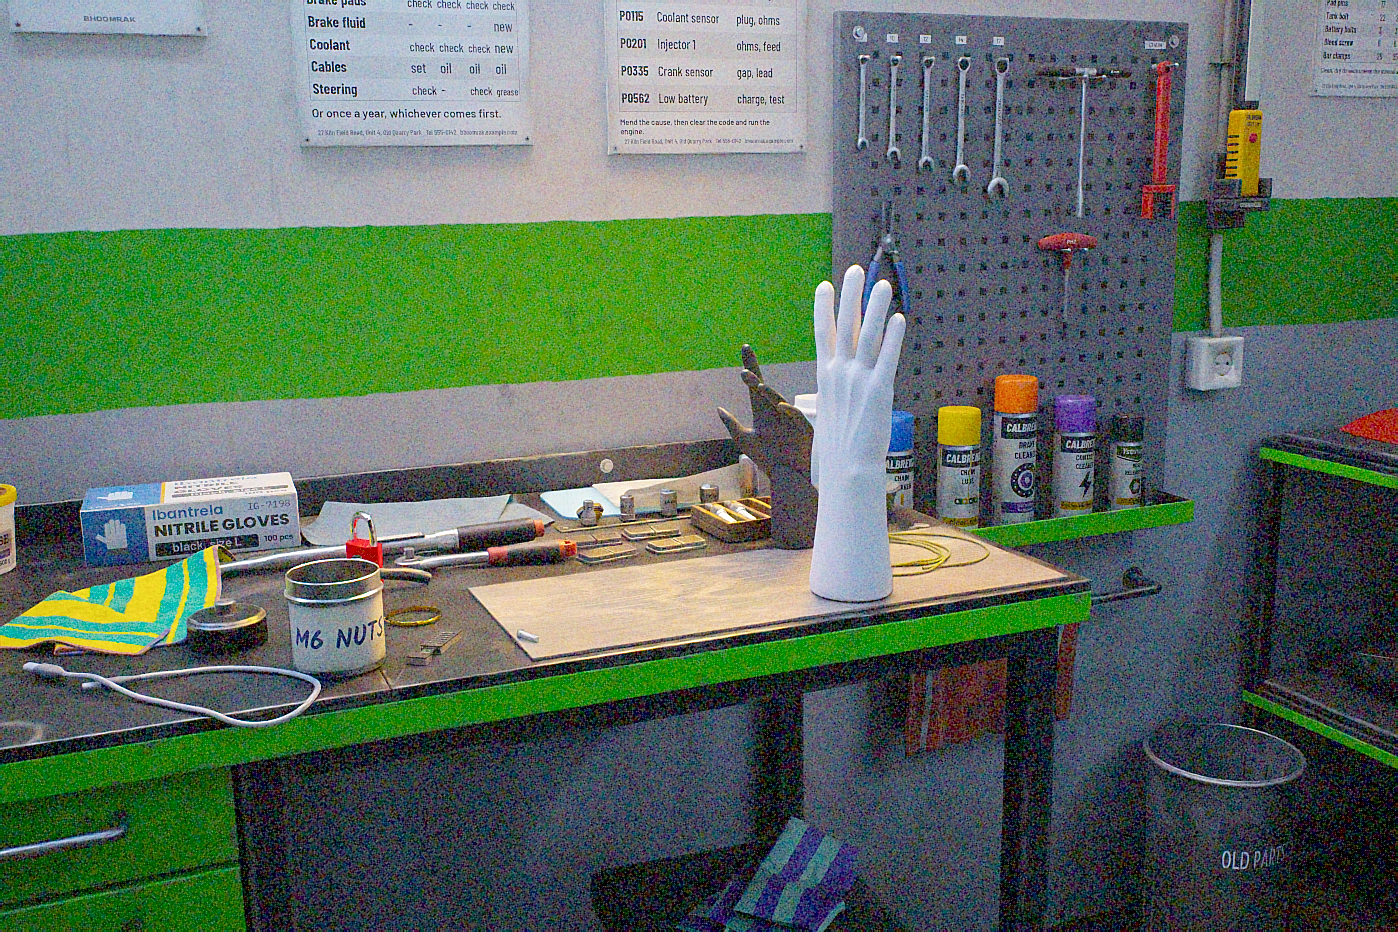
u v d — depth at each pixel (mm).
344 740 1149
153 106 1620
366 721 1153
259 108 1666
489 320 1825
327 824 1865
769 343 1992
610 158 1848
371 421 1788
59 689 1167
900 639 1350
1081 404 2114
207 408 1706
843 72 1935
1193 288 2278
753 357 1526
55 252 1608
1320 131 2323
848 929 1617
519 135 1791
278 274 1710
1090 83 2099
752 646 1286
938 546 1553
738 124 1906
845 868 1692
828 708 2149
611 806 2031
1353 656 2370
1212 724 2376
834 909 1624
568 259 1851
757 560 1512
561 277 1852
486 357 1832
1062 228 2128
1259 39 2148
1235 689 2486
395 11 1702
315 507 1764
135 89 1609
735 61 1888
